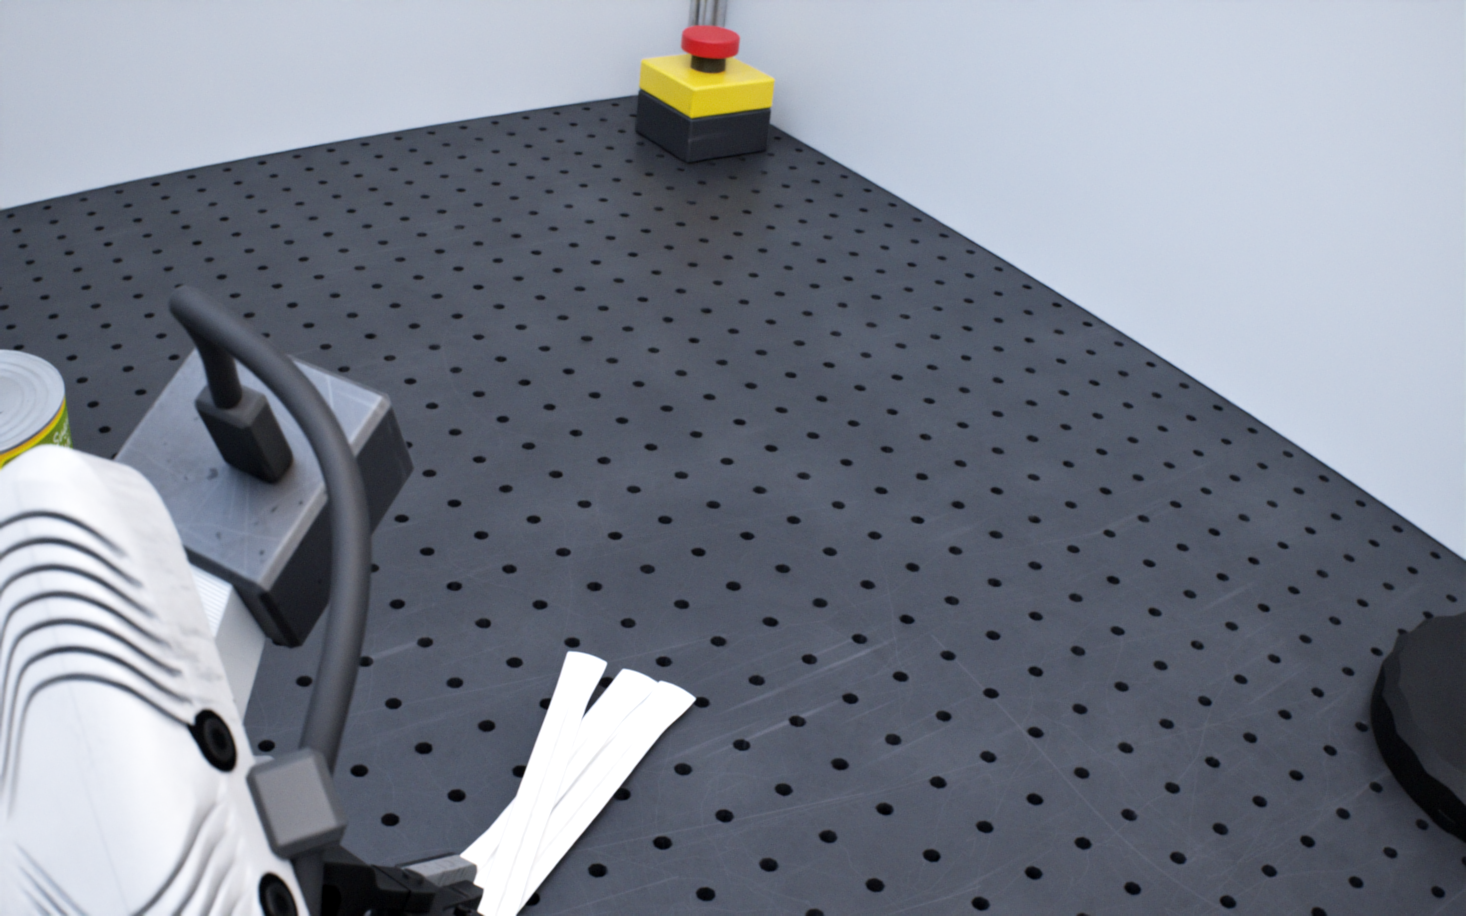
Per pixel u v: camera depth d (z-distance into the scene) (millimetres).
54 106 810
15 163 812
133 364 681
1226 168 722
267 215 838
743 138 977
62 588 160
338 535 180
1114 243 802
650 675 534
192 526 229
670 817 475
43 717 159
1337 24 638
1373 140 640
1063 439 707
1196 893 462
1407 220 636
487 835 451
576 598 567
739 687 533
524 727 503
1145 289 792
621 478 640
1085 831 484
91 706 157
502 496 620
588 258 824
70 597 164
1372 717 543
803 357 749
